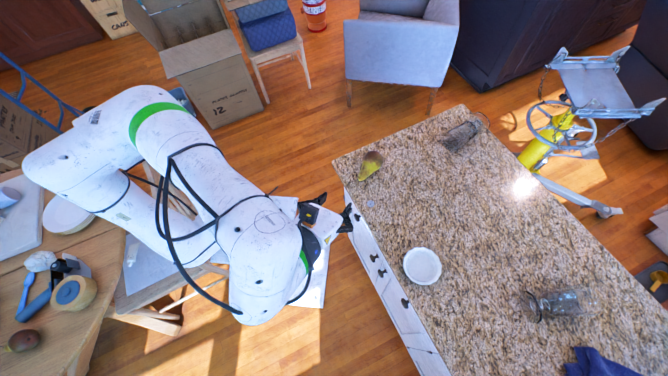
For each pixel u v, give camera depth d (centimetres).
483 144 99.5
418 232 85.9
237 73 200.5
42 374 87.0
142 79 267.7
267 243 36.8
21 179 121.0
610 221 173.5
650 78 182.5
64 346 90.4
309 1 255.4
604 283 75.7
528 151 169.8
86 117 52.8
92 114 53.0
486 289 77.0
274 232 37.7
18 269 104.1
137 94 54.7
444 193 91.5
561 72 133.6
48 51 292.9
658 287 154.1
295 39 207.3
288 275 41.9
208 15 203.7
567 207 179.5
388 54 181.3
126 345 158.8
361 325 155.5
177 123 50.4
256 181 204.7
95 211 59.5
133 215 64.7
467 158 97.2
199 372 150.1
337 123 225.5
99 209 59.2
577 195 172.5
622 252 164.4
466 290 77.2
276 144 219.6
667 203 176.4
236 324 160.1
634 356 67.7
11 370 88.1
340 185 198.4
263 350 153.0
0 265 105.2
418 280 78.3
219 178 43.9
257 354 152.3
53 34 283.5
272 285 40.7
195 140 49.2
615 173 188.5
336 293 164.4
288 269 40.4
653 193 180.1
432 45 170.2
